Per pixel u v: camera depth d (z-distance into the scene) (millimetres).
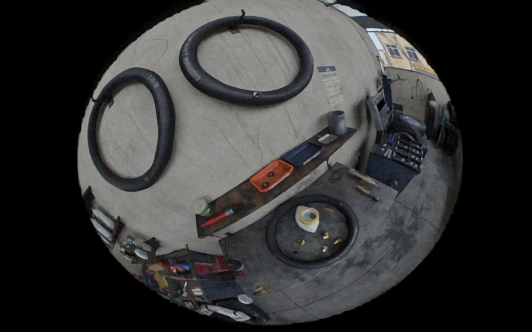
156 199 336
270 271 367
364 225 399
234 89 276
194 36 102
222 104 344
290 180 422
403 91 955
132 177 244
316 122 580
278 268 376
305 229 502
